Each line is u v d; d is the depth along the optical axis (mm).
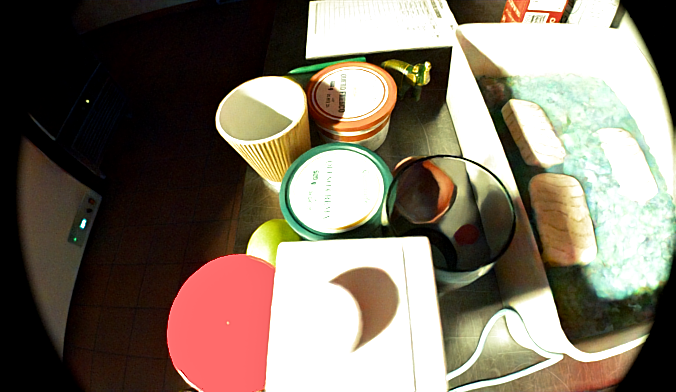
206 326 169
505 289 281
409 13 567
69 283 1152
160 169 1532
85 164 1362
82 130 1334
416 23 547
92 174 1433
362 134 356
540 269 205
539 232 286
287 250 131
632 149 304
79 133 1314
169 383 1010
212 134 1620
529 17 417
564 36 364
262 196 387
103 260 1289
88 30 2435
